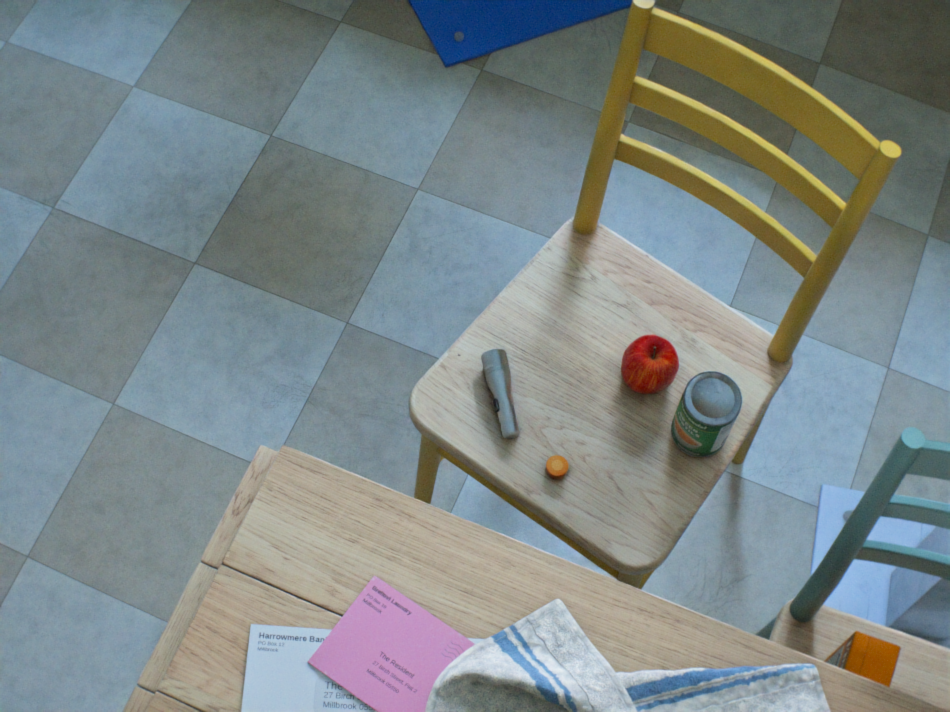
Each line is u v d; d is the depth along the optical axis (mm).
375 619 1434
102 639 2176
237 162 2572
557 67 2683
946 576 1615
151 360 2392
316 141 2595
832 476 2325
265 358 2398
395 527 1482
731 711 1395
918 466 1442
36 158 2570
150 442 2326
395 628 1430
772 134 2627
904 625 2156
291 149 2587
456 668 1400
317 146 2591
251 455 2320
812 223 2542
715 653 1429
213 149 2584
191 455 2317
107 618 2191
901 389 2398
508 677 1384
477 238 2511
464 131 2612
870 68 2706
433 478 2112
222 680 1406
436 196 2548
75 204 2527
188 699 1396
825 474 2326
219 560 1494
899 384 2402
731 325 1936
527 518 2283
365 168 2571
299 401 2364
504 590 1455
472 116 2627
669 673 1406
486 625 1438
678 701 1397
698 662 1424
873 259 2512
